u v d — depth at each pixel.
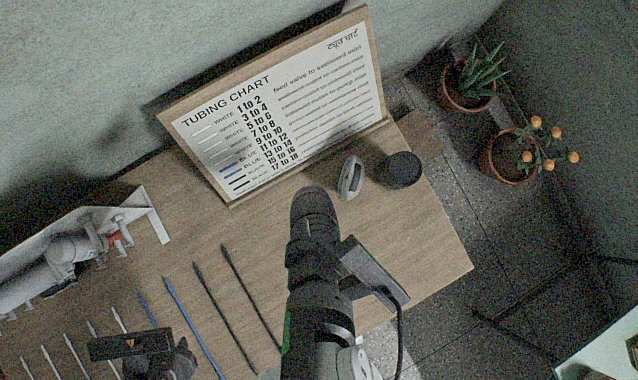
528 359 1.756
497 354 1.756
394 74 1.737
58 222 0.657
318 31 0.753
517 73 1.626
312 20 0.812
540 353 1.189
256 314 1.002
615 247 1.516
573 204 1.687
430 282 1.014
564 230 1.802
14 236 1.029
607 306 1.735
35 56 0.452
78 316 0.993
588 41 1.166
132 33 0.531
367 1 0.854
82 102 0.624
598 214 1.540
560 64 1.349
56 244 0.691
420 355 1.752
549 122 1.584
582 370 1.011
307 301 0.490
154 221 1.010
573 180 1.609
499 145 1.639
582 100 1.333
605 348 1.017
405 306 1.009
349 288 0.504
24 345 0.983
